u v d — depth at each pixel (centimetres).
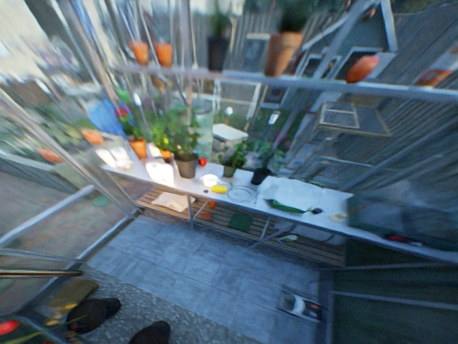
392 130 176.2
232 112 401.9
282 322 113.1
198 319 113.3
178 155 85.2
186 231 163.3
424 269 85.6
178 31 437.3
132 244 152.0
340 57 315.0
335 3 338.9
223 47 48.2
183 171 86.6
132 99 440.8
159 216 175.9
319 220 74.9
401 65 243.1
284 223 120.3
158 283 128.8
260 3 372.8
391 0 332.4
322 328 106.1
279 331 109.6
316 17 340.2
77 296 120.5
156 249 149.0
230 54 442.6
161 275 133.1
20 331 104.0
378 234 70.3
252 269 138.7
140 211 168.8
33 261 138.6
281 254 148.6
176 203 135.2
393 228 69.8
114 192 200.3
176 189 90.6
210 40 46.7
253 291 126.4
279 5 368.3
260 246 153.7
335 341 107.0
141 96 502.2
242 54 434.0
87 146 181.5
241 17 376.2
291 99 406.6
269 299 122.8
